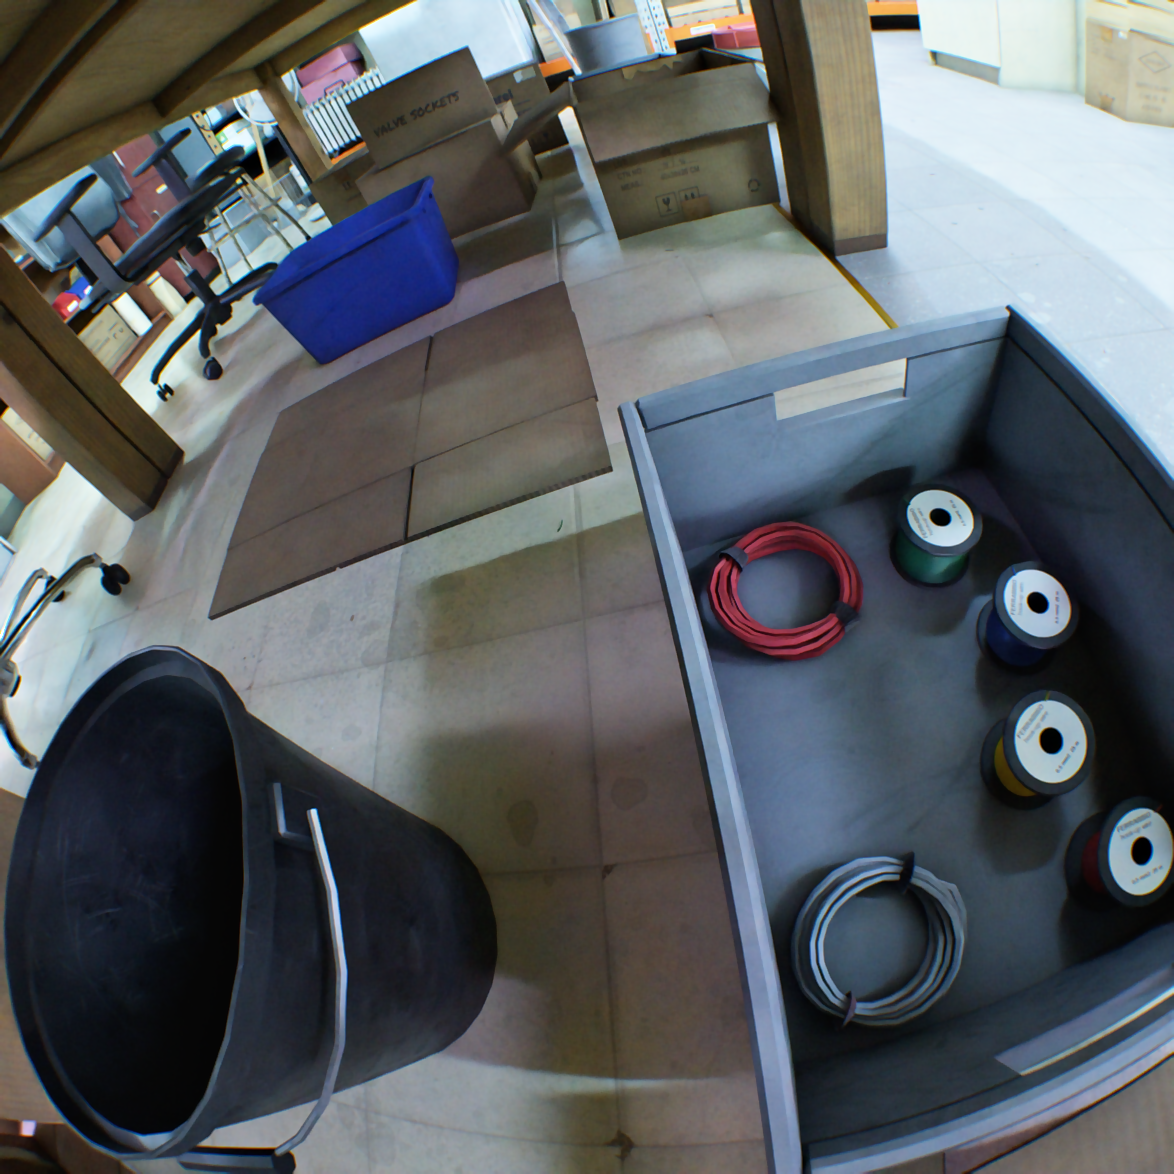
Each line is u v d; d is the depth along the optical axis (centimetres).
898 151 83.2
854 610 35.3
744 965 16.0
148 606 75.9
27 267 155.7
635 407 33.8
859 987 24.3
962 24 98.3
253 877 15.2
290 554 65.7
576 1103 26.0
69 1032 15.4
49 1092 10.9
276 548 67.7
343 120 245.6
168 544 84.5
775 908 28.8
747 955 16.2
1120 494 22.8
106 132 81.1
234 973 30.3
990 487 38.4
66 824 23.9
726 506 41.4
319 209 231.8
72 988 18.2
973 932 23.4
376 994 20.4
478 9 159.1
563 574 50.3
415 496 62.6
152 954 25.4
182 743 29.6
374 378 84.9
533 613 49.0
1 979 19.9
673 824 35.3
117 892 25.6
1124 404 38.3
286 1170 12.7
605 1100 25.7
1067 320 46.4
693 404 33.5
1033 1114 8.8
